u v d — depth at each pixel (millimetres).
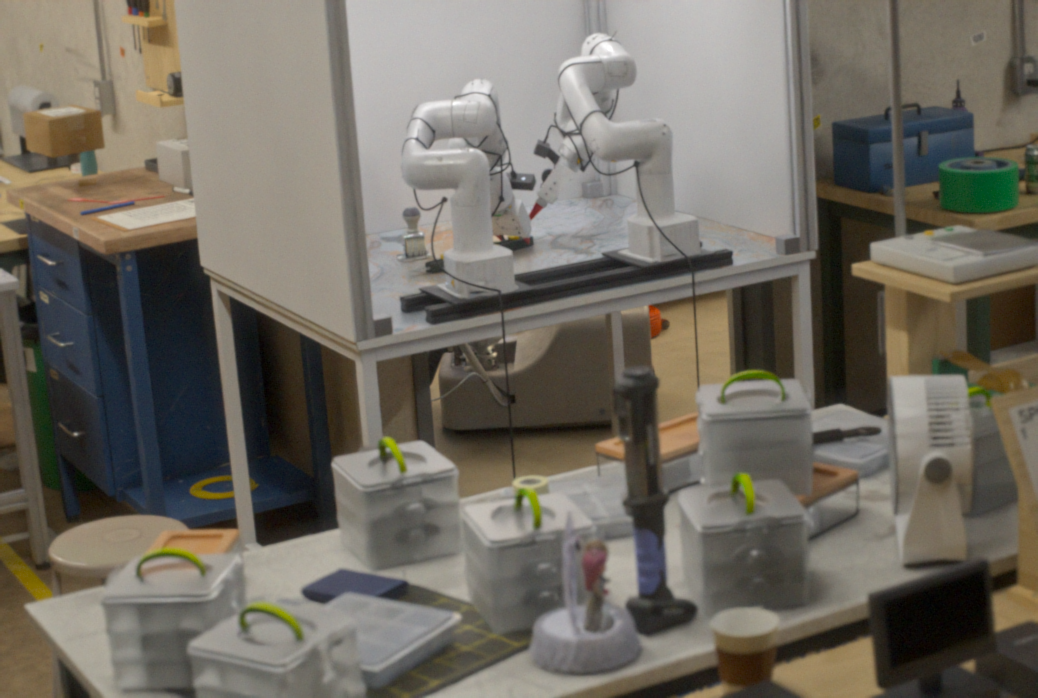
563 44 5131
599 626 2711
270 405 5718
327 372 5297
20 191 5566
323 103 3956
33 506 5436
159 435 5416
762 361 5738
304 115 4054
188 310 5386
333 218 4016
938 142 5529
